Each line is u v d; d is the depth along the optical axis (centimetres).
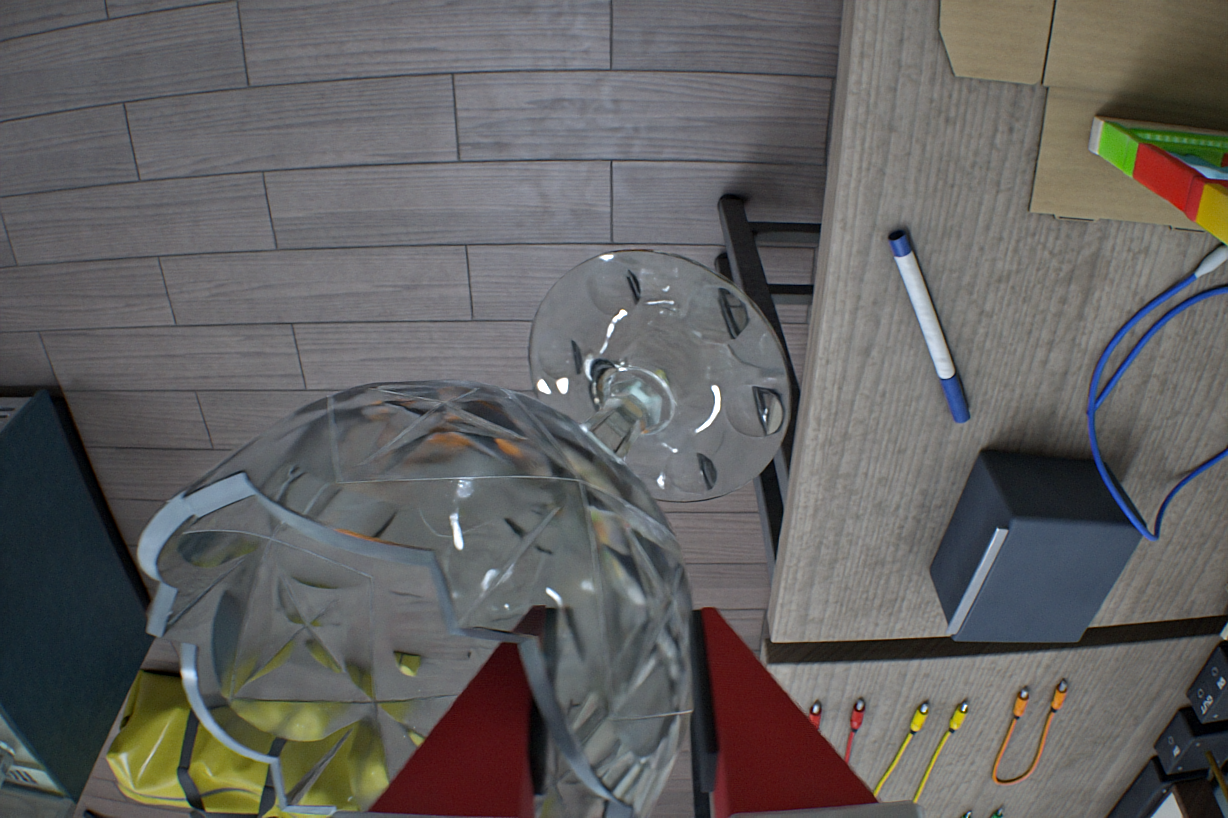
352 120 131.0
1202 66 41.0
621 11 121.9
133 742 192.0
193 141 131.6
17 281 145.3
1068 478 55.2
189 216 139.5
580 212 141.0
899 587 64.8
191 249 143.2
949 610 58.7
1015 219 47.4
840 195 46.9
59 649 152.4
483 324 153.0
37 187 134.4
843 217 47.6
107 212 138.1
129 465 171.8
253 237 142.3
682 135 133.4
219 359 156.6
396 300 150.1
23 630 140.8
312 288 148.3
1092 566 53.6
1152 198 45.9
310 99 128.6
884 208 47.2
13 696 135.3
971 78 42.7
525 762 12.1
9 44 118.5
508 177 137.3
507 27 123.1
